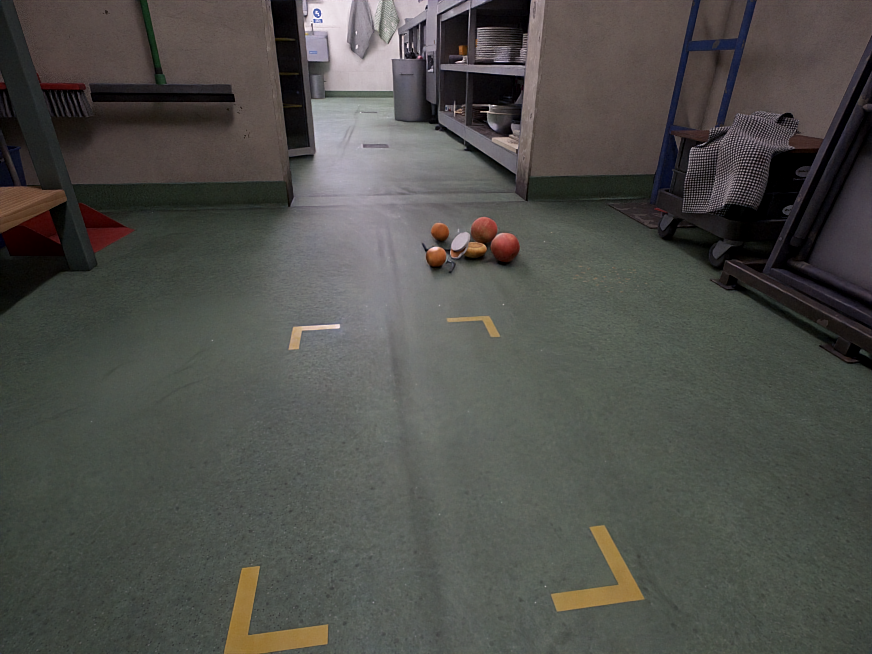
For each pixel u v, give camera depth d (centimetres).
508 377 93.1
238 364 95.9
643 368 96.5
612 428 80.4
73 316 112.9
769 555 59.8
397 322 112.3
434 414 83.0
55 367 94.2
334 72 807.7
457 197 218.0
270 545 60.2
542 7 183.2
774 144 126.5
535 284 132.7
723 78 196.4
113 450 74.4
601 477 70.8
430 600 54.3
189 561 58.1
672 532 62.6
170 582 55.7
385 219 186.0
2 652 49.0
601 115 202.1
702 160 137.7
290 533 61.7
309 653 49.2
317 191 224.8
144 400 85.4
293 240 162.8
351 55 800.2
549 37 186.2
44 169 124.2
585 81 195.2
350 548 59.9
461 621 52.3
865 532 63.0
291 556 58.9
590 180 213.8
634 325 112.4
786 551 60.3
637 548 60.4
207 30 169.7
